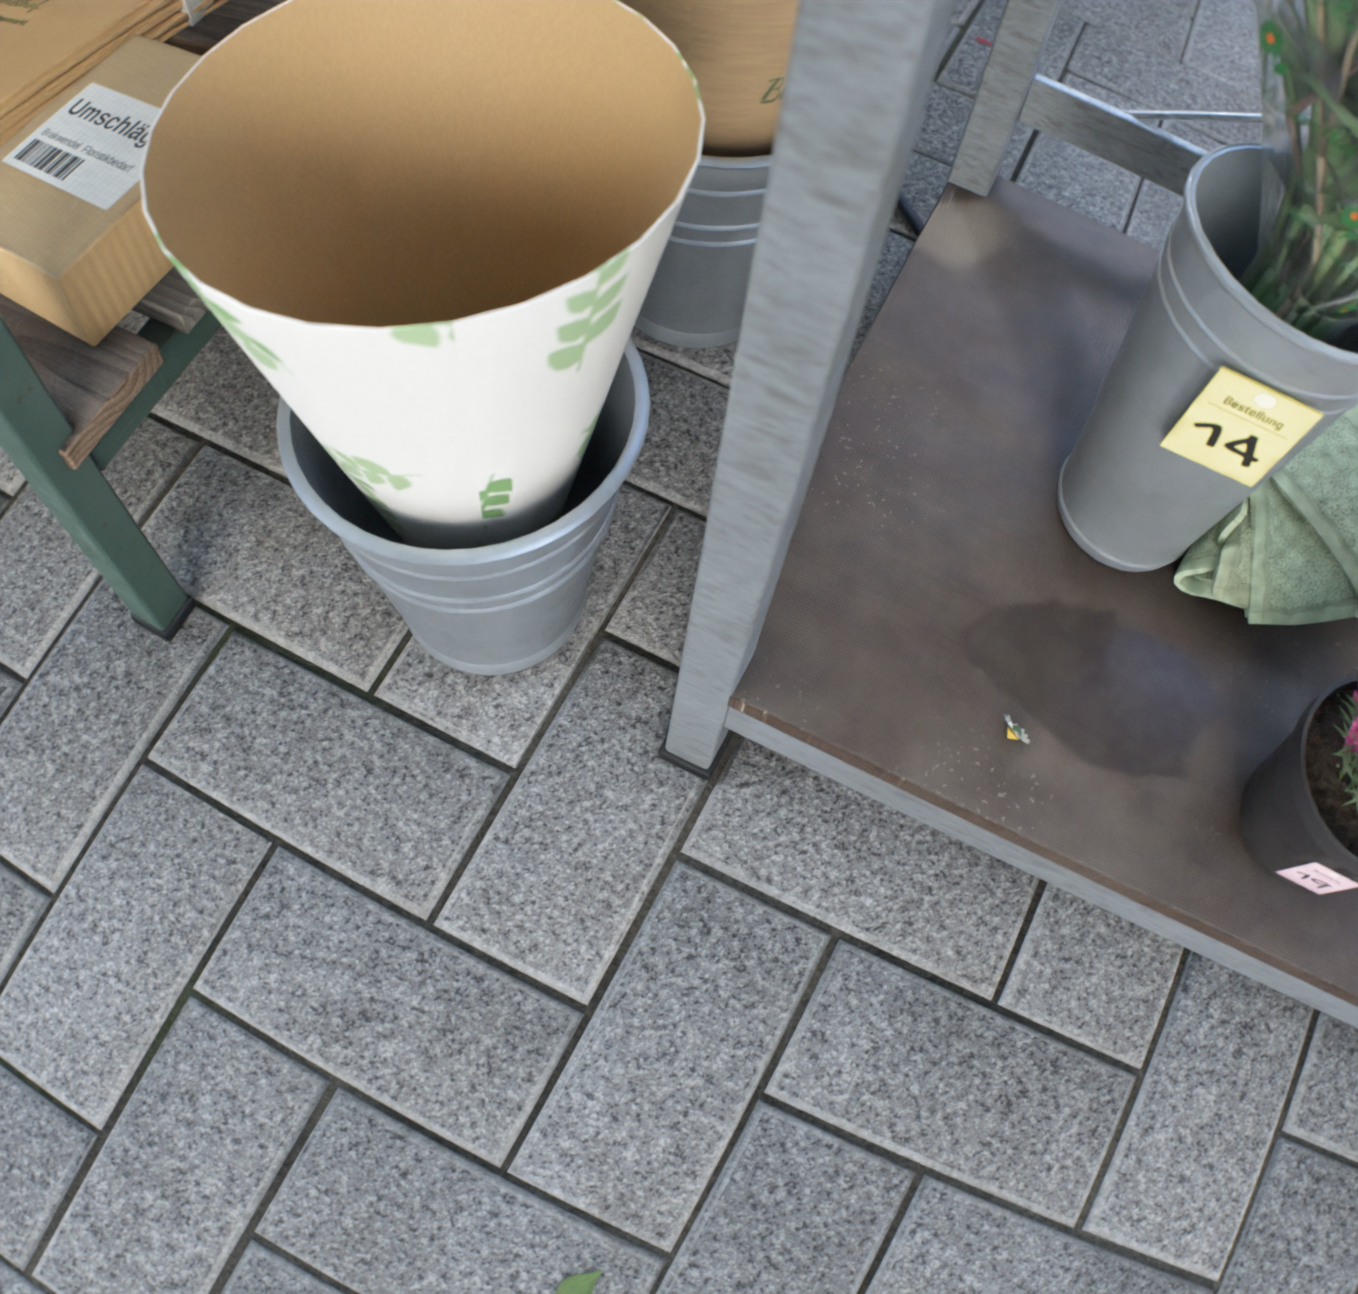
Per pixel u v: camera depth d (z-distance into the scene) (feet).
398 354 1.209
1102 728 1.944
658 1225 2.002
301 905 2.218
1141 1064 2.149
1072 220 2.441
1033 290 2.342
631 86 1.469
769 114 2.064
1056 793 1.893
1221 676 1.994
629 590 2.531
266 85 1.450
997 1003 2.210
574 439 1.679
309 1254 1.941
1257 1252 1.983
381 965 2.179
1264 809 1.777
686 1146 2.066
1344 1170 2.050
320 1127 2.045
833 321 1.041
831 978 2.209
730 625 1.701
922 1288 1.960
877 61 0.767
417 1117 2.066
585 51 1.486
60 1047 2.067
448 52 1.541
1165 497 1.794
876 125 0.820
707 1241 1.991
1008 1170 2.061
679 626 2.496
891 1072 2.136
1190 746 1.936
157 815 2.274
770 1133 2.080
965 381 2.230
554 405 1.479
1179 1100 2.116
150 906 2.198
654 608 2.510
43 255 1.716
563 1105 2.088
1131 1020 2.181
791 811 2.346
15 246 1.725
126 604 2.342
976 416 2.196
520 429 1.492
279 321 1.163
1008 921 2.267
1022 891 2.293
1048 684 1.973
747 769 2.378
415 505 1.717
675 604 2.516
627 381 1.921
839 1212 2.021
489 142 1.672
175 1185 1.977
